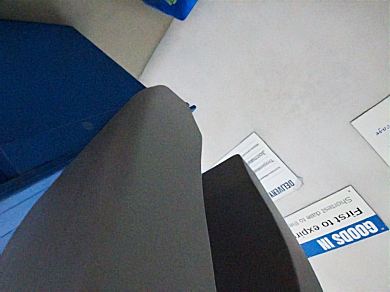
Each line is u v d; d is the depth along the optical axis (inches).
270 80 19.59
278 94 19.74
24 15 10.10
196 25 20.60
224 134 23.77
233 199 3.04
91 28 14.13
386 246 20.41
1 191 4.14
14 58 8.07
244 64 20.06
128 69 22.00
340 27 15.85
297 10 16.66
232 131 23.21
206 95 22.95
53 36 10.67
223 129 23.60
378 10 14.45
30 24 10.23
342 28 15.82
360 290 23.58
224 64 20.87
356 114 17.55
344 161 19.34
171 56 23.01
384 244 20.43
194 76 22.73
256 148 22.60
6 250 2.23
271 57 18.82
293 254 2.19
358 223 20.73
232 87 21.39
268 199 3.09
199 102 23.63
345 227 21.49
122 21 15.86
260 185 3.39
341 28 15.84
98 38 15.36
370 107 16.91
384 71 15.63
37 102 7.31
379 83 16.05
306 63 17.80
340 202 20.78
